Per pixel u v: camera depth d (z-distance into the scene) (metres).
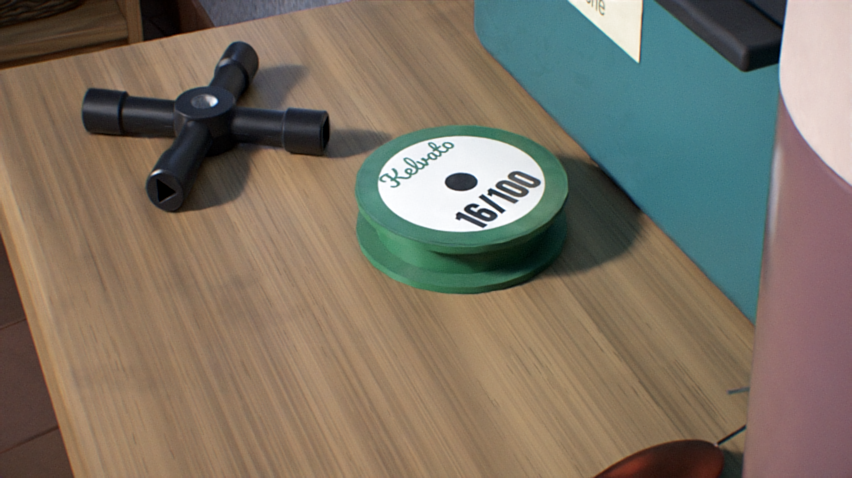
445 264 0.478
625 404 0.433
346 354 0.453
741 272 0.455
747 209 0.446
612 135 0.511
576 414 0.430
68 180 0.530
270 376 0.446
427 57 0.595
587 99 0.522
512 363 0.448
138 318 0.468
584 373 0.444
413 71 0.586
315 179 0.528
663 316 0.465
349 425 0.428
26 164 0.538
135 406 0.437
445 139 0.516
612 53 0.500
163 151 0.544
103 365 0.451
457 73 0.584
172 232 0.504
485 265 0.479
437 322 0.464
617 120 0.506
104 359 0.453
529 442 0.422
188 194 0.522
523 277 0.478
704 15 0.400
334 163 0.536
